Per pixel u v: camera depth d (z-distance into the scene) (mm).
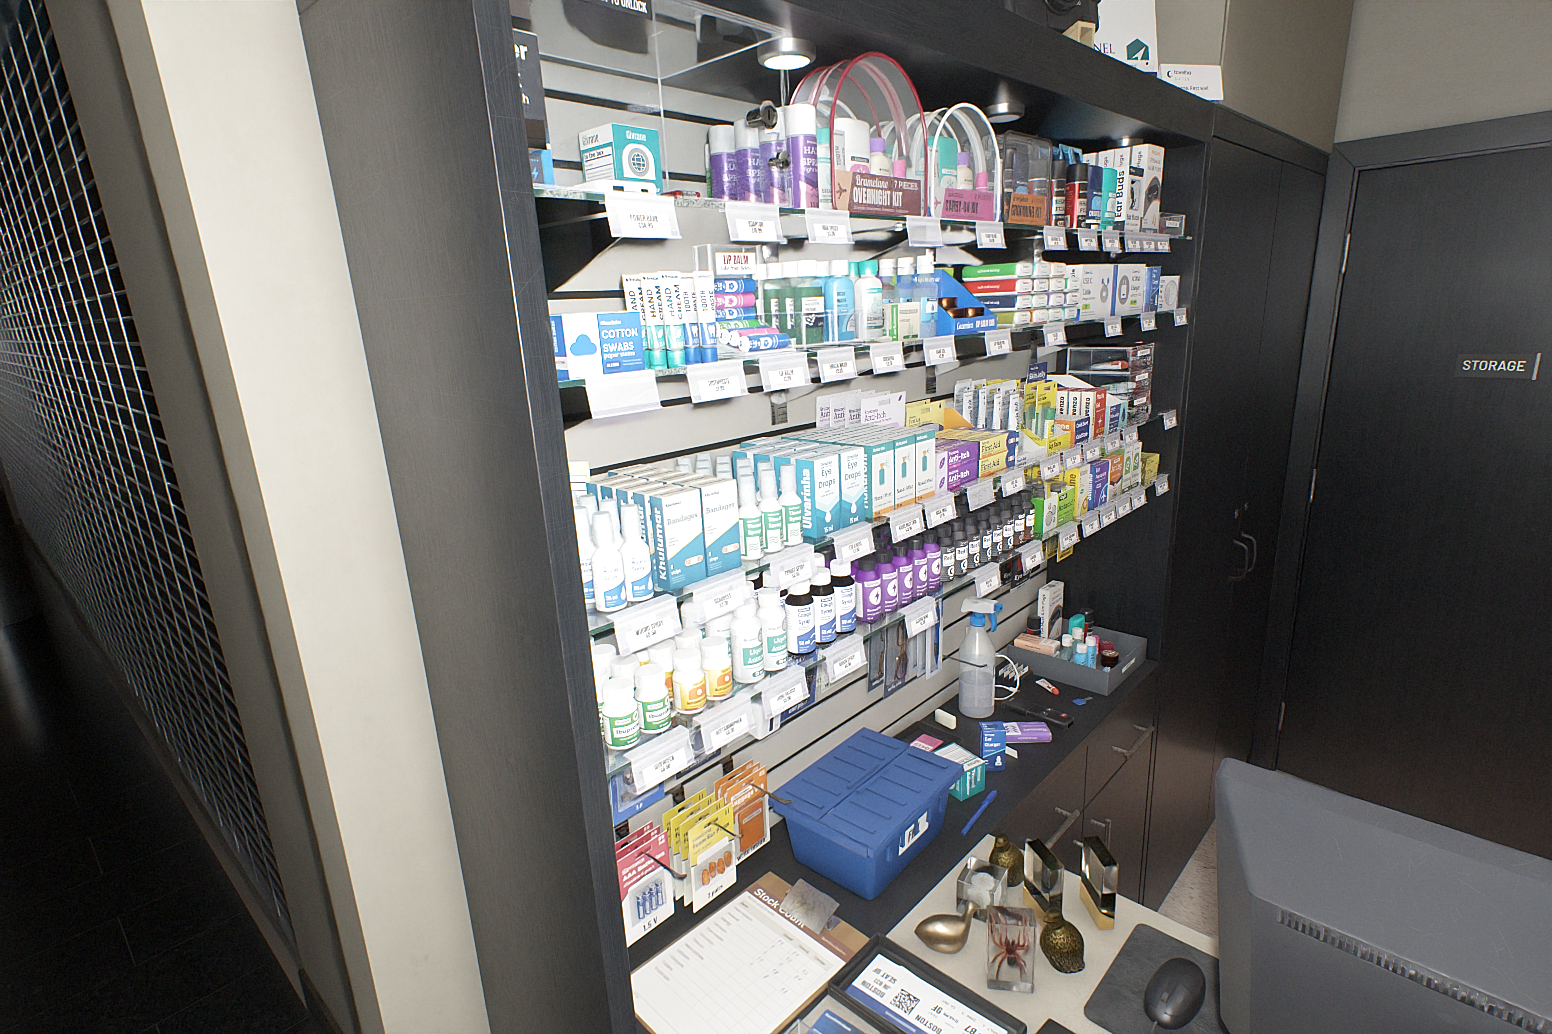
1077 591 2134
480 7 570
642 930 1187
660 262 1088
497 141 593
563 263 838
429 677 950
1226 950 726
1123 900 1241
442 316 710
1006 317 1279
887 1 887
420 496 841
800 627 996
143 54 722
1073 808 1732
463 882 1040
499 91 589
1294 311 2504
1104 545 2053
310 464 834
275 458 810
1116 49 1692
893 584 1125
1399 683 2690
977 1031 1025
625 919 1157
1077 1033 1026
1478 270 2325
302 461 828
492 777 885
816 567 1039
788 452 1020
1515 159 2223
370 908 954
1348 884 576
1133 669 1979
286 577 833
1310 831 588
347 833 921
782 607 1026
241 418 792
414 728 959
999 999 1078
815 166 882
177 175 742
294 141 782
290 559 834
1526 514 2359
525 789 829
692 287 831
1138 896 2222
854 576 1118
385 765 940
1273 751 3037
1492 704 2515
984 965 1133
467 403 716
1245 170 1920
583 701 728
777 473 1003
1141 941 1158
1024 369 1908
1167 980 1051
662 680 837
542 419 654
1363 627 2733
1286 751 3013
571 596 701
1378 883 564
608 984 804
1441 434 2466
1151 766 2117
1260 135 1962
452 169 638
